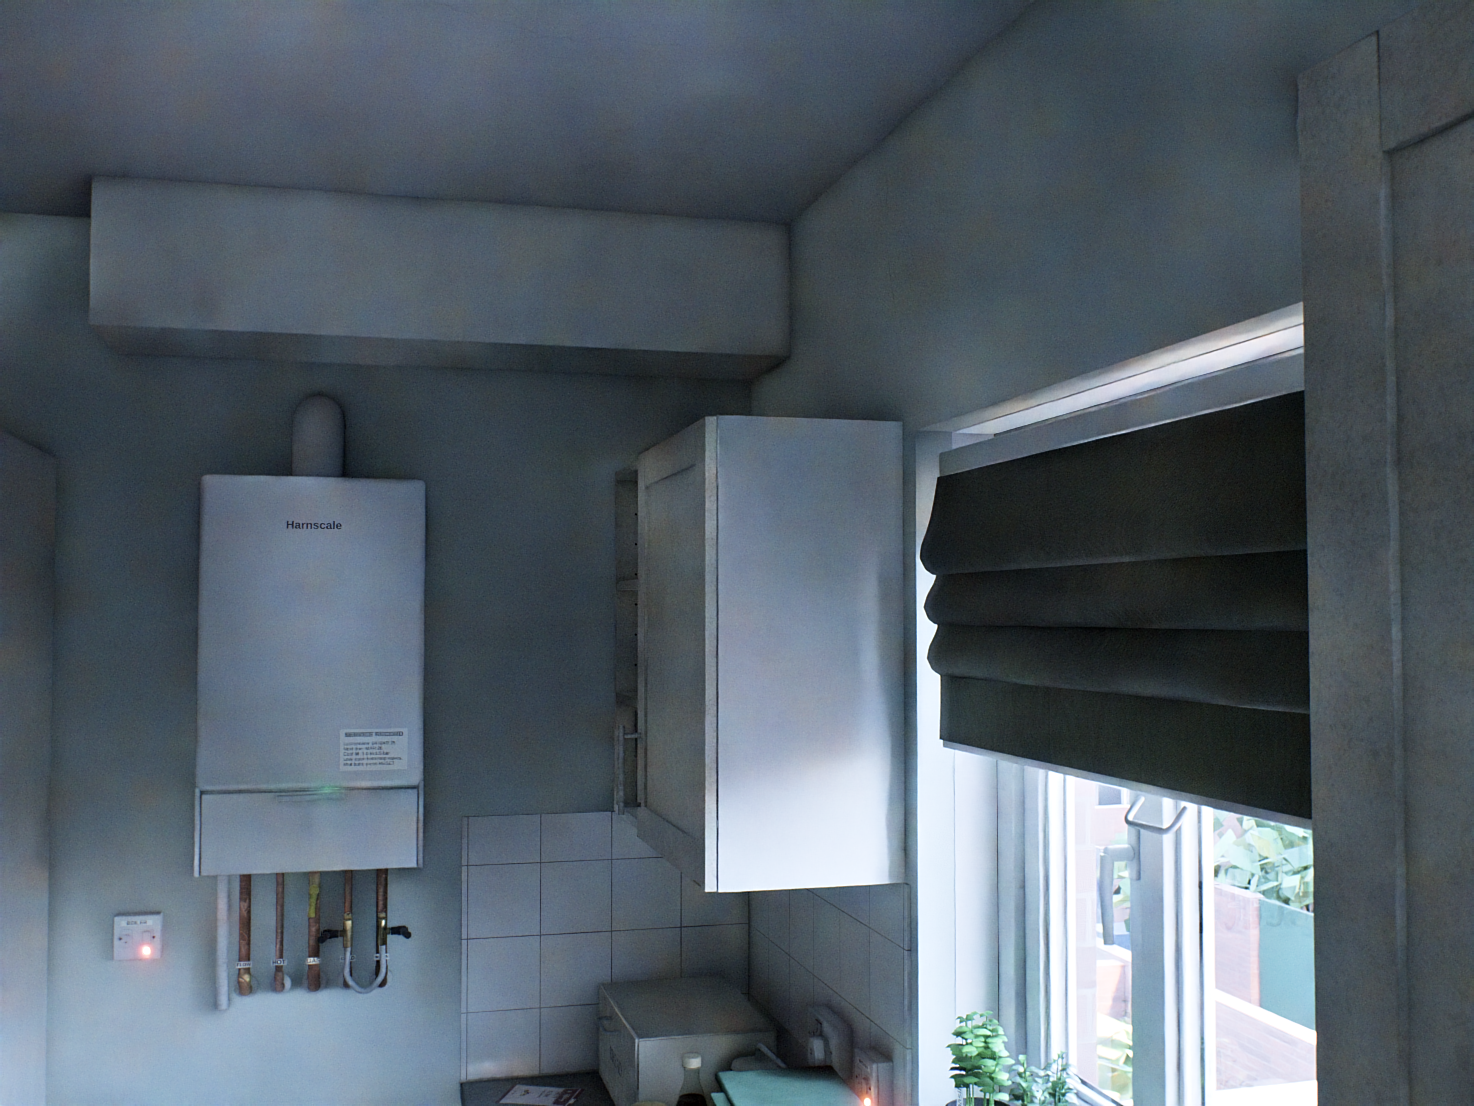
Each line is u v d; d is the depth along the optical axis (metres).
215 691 2.504
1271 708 1.344
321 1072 2.806
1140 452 1.573
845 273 2.490
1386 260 0.713
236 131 2.272
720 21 1.854
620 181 2.541
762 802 2.128
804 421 2.171
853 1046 2.383
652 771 2.519
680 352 2.755
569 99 2.135
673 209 2.718
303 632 2.547
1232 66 1.378
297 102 2.144
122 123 2.233
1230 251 1.379
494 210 2.667
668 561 2.406
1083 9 1.668
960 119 2.012
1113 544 1.584
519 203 2.677
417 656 2.596
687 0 1.790
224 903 2.727
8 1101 2.380
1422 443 0.693
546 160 2.423
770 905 2.874
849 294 2.468
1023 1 1.792
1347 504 0.737
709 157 2.408
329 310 2.582
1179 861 1.716
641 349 2.728
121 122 2.228
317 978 2.750
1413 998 0.694
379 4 1.800
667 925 2.987
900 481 2.207
